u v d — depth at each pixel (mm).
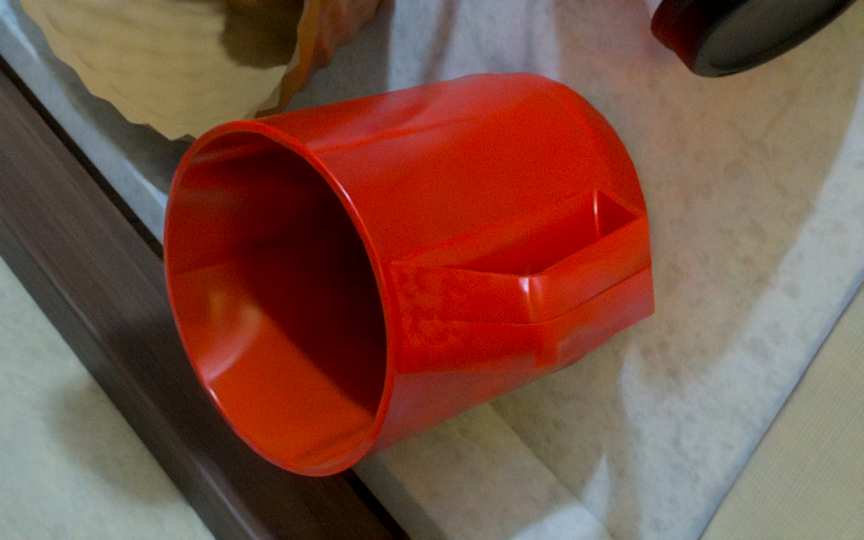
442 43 510
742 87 422
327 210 491
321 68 511
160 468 517
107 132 584
